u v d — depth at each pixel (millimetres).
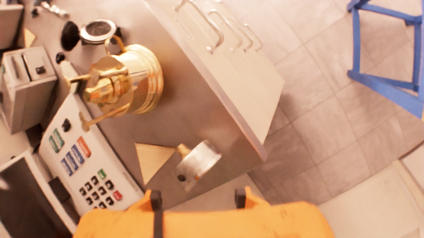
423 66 260
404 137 890
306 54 1004
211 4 703
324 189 1199
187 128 312
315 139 1131
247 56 617
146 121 335
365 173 1060
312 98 1068
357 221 866
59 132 387
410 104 324
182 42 284
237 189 212
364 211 882
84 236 128
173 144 330
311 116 1101
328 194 1198
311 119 1106
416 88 665
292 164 1231
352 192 1091
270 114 468
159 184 371
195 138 312
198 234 142
